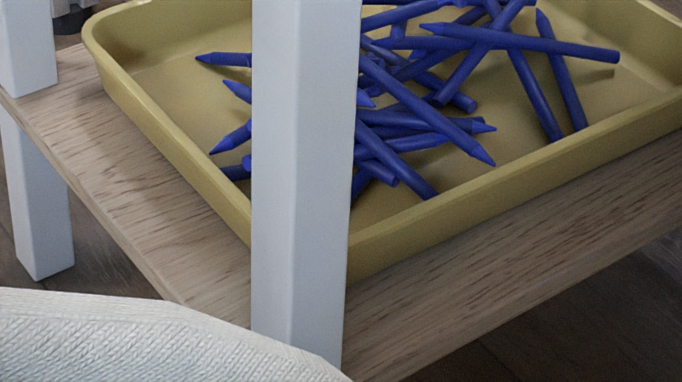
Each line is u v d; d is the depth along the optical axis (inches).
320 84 17.63
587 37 29.93
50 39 27.95
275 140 18.32
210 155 26.28
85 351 6.30
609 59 28.55
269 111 18.21
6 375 6.05
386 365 21.85
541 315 30.29
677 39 27.99
